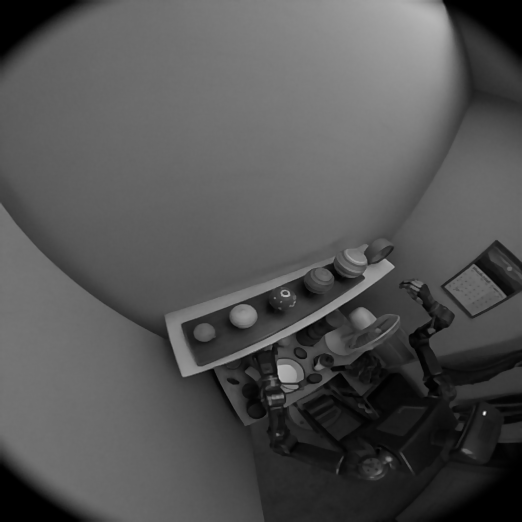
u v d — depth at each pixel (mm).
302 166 209
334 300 401
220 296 390
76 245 132
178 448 122
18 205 60
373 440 238
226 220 228
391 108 159
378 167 280
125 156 104
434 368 373
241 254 304
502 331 289
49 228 99
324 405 841
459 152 336
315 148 191
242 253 303
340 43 61
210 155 146
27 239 74
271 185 214
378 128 192
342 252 395
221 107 108
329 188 270
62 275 122
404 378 817
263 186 210
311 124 157
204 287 329
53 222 99
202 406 334
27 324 55
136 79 55
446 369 506
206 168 156
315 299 380
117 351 172
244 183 194
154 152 117
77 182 93
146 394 169
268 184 211
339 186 278
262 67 82
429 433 152
